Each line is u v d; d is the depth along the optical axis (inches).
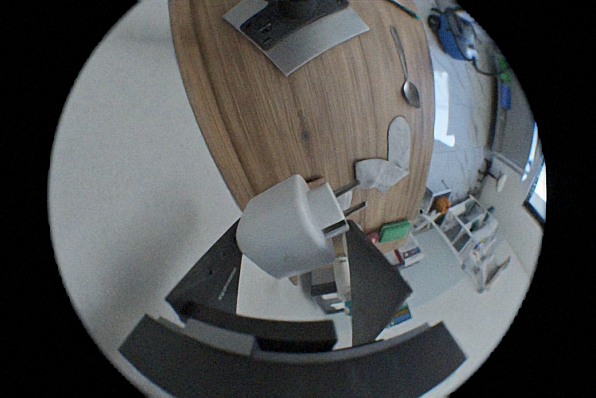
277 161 11.25
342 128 9.73
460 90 24.63
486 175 43.58
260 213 3.18
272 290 12.72
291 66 6.94
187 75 5.13
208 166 8.02
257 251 2.97
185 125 6.06
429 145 9.89
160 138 4.39
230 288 2.71
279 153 10.87
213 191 8.18
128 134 2.68
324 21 4.81
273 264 3.20
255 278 10.45
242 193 10.67
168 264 3.91
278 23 4.76
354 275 3.11
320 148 10.67
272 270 3.35
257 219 3.07
